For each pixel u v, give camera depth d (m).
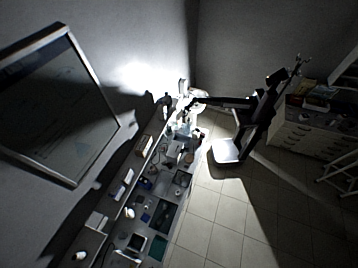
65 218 1.015
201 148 2.166
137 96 1.401
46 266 0.992
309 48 2.193
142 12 1.153
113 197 1.194
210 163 2.990
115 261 1.375
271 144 3.079
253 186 2.747
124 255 1.407
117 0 0.923
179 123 2.408
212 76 3.048
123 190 1.309
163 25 1.479
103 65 0.952
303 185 2.758
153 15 1.289
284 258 2.204
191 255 2.215
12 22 0.552
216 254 2.222
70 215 1.048
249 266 2.153
